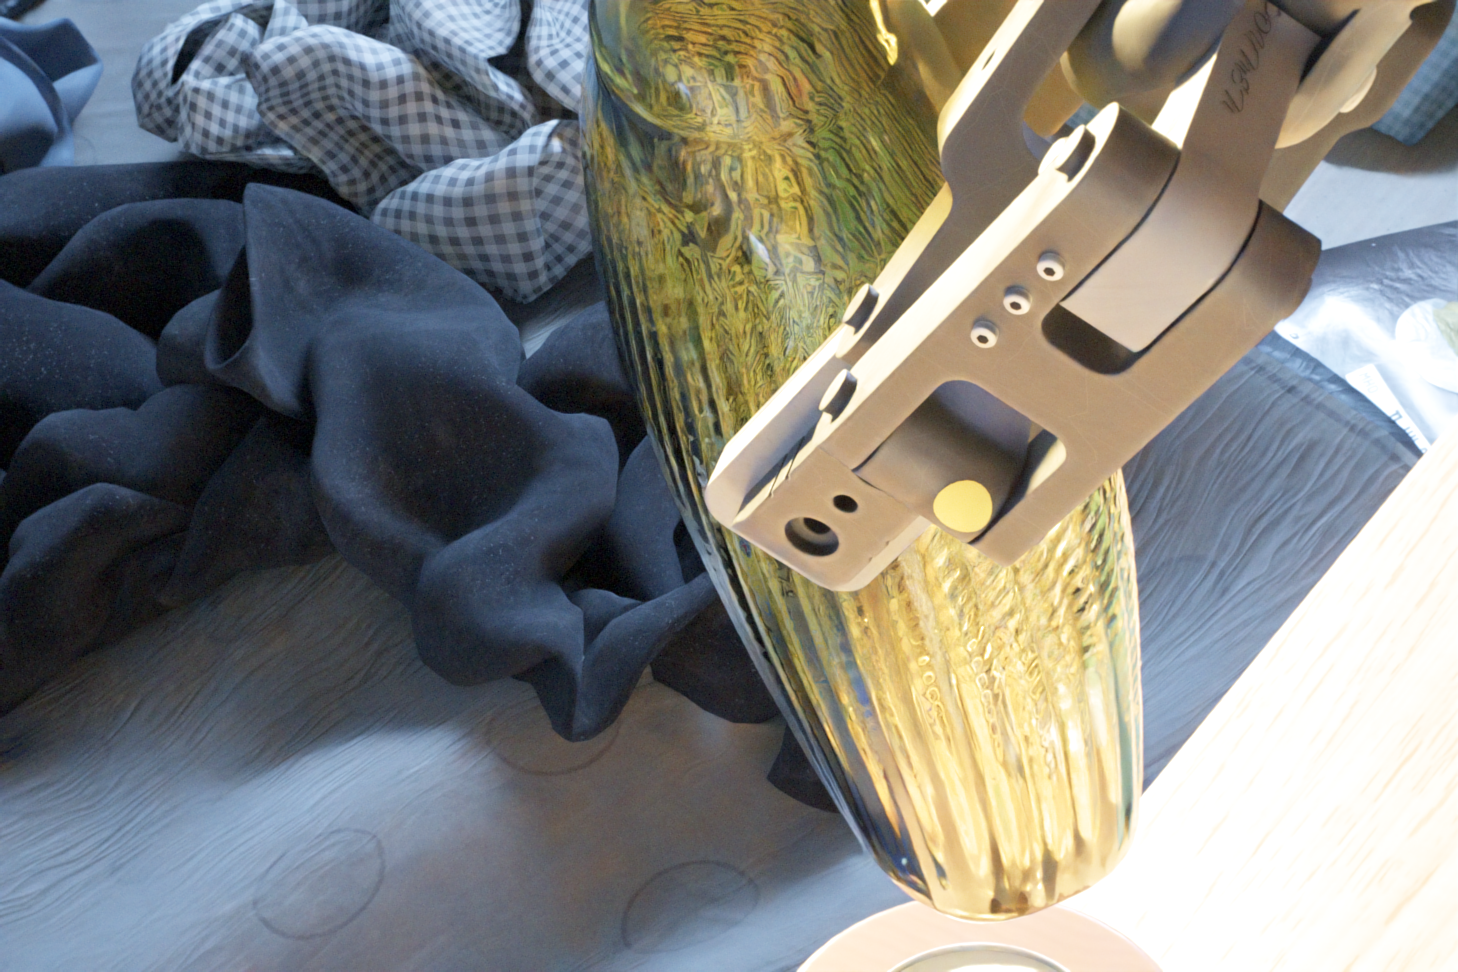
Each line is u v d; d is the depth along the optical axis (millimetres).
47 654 1911
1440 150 2223
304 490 1888
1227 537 1858
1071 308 424
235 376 1886
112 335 2067
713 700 1804
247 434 1954
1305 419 1854
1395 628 883
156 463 1932
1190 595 1858
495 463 1852
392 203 2148
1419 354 2075
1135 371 426
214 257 2098
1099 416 432
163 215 2104
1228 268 414
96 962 1718
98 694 1932
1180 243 412
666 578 1843
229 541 1897
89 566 1918
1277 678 874
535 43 2156
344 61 2141
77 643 1920
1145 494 1893
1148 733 1777
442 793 1757
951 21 545
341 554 1852
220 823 1804
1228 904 828
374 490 1857
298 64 2135
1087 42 454
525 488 1843
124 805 1855
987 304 426
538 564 1813
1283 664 877
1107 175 410
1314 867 834
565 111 2193
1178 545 1875
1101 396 430
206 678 1905
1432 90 2204
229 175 2155
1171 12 429
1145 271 416
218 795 1834
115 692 1926
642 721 1801
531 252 2128
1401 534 904
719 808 1802
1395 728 861
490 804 1762
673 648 1798
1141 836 844
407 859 1741
